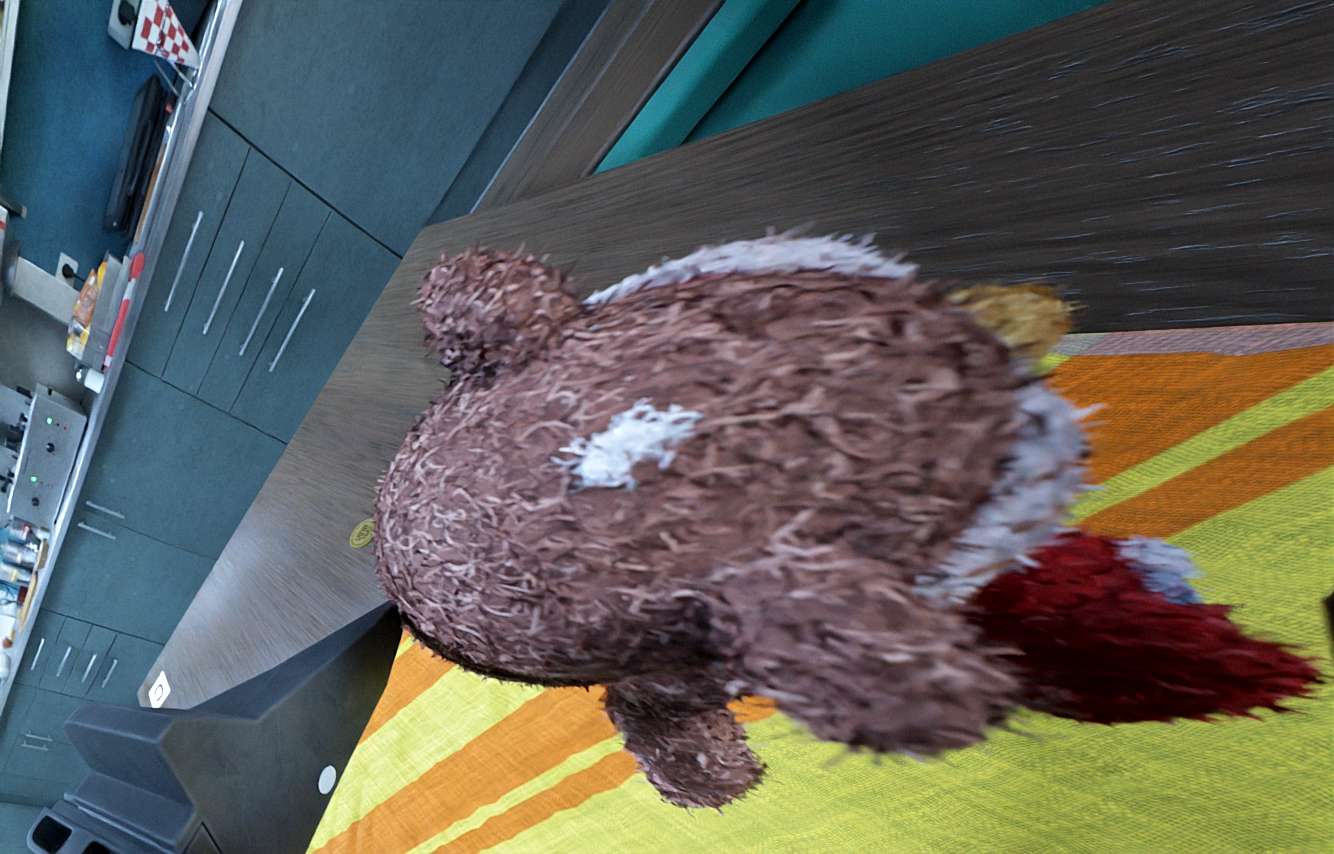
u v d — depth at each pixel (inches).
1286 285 5.55
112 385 57.94
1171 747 5.28
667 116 11.82
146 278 52.03
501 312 2.32
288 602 17.03
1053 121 6.86
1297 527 5.18
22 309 70.98
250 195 50.18
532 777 9.16
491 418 2.37
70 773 113.42
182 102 49.46
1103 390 6.01
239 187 49.74
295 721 3.41
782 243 2.20
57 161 62.56
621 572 2.08
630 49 12.88
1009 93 7.19
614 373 2.04
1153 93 6.42
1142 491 5.69
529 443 2.20
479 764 9.99
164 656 26.27
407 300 15.65
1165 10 6.55
